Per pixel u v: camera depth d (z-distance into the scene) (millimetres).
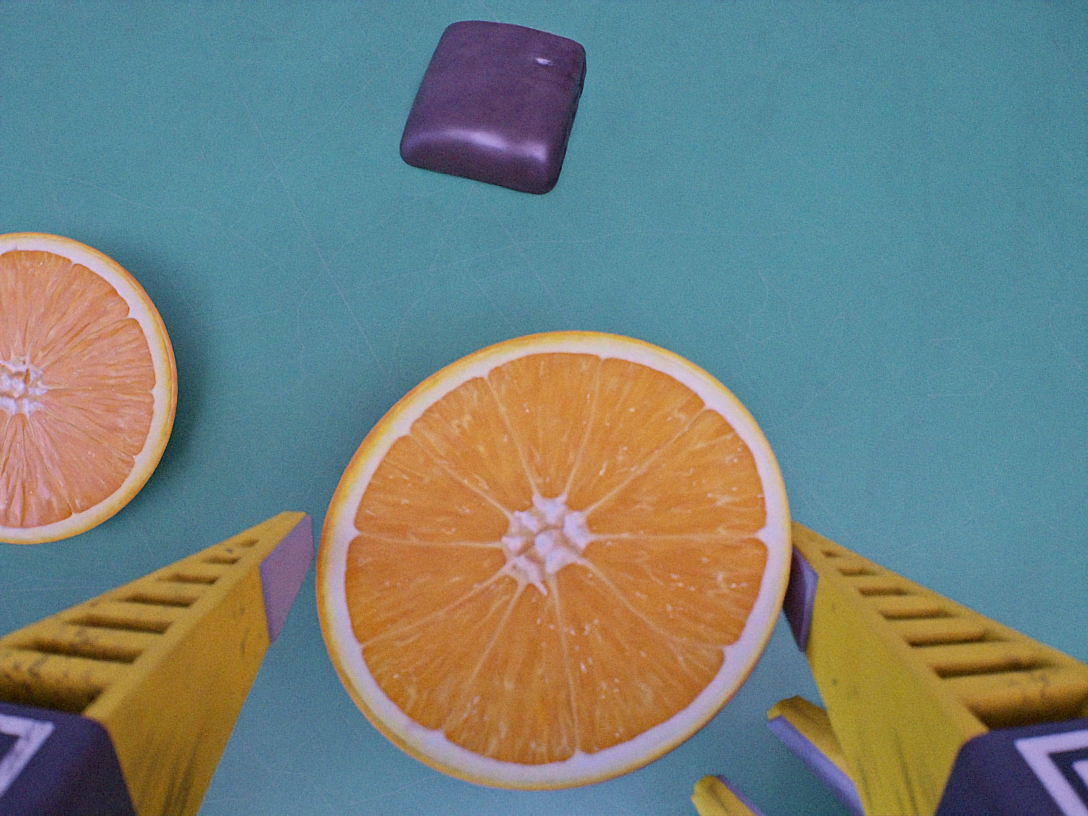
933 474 233
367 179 244
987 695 76
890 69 275
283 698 202
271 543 119
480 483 136
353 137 248
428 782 199
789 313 243
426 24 262
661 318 239
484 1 267
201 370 223
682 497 125
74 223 233
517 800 200
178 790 81
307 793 196
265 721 200
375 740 201
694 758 206
